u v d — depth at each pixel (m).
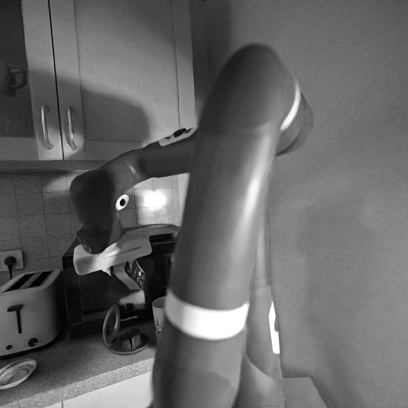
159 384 0.292
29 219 1.040
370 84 0.547
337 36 0.613
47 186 1.060
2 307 0.682
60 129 0.804
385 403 0.569
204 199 0.256
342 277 0.651
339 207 0.644
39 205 1.052
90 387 0.606
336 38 0.616
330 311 0.696
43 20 0.763
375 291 0.571
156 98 0.925
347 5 0.583
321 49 0.659
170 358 0.277
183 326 0.266
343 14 0.594
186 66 0.958
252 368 0.461
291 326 0.858
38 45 0.761
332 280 0.682
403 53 0.484
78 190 0.479
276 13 0.811
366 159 0.568
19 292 0.708
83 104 0.827
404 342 0.521
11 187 1.009
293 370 0.866
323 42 0.652
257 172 0.248
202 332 0.260
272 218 0.913
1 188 0.996
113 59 0.858
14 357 0.697
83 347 0.728
